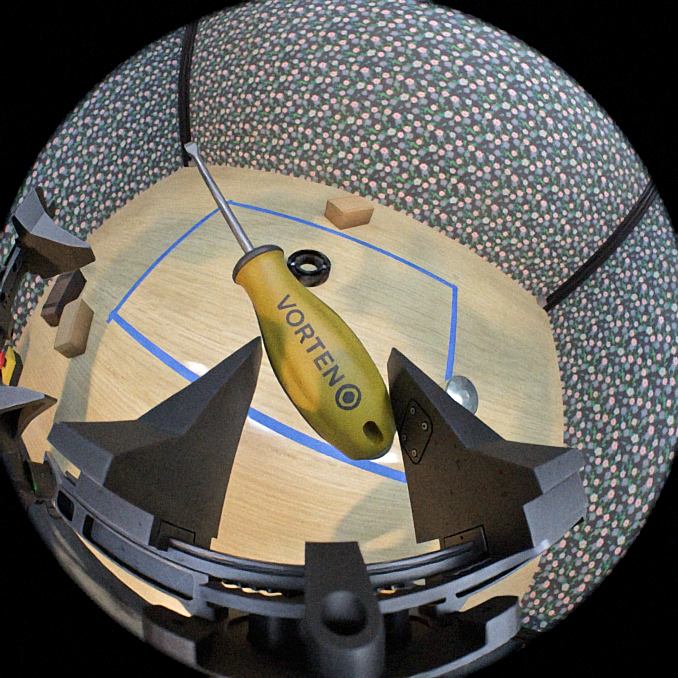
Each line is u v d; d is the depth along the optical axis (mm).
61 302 182
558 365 421
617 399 192
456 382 277
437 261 457
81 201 211
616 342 226
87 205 240
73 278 207
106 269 278
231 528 176
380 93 267
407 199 491
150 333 254
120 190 329
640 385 130
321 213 451
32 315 163
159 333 258
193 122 370
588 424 257
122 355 228
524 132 200
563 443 311
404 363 85
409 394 78
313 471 229
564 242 346
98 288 257
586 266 335
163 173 449
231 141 444
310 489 219
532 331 444
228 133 418
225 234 368
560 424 333
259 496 203
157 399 220
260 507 197
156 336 255
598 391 257
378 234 453
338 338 80
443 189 428
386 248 434
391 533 206
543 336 453
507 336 404
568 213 281
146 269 299
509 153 267
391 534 205
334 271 371
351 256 398
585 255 323
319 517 204
